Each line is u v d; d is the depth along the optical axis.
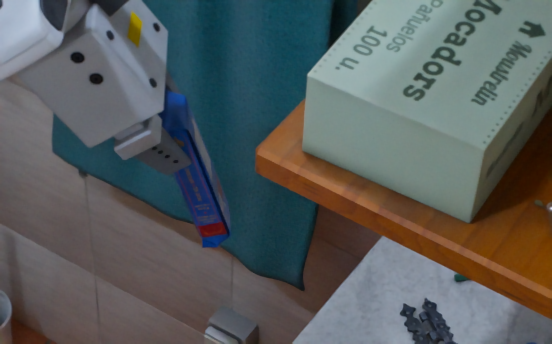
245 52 1.498
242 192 1.672
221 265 1.950
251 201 1.660
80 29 0.819
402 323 1.331
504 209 0.829
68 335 2.328
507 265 0.802
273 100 1.513
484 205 0.830
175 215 1.766
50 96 0.843
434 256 0.823
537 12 0.849
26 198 2.112
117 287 2.143
